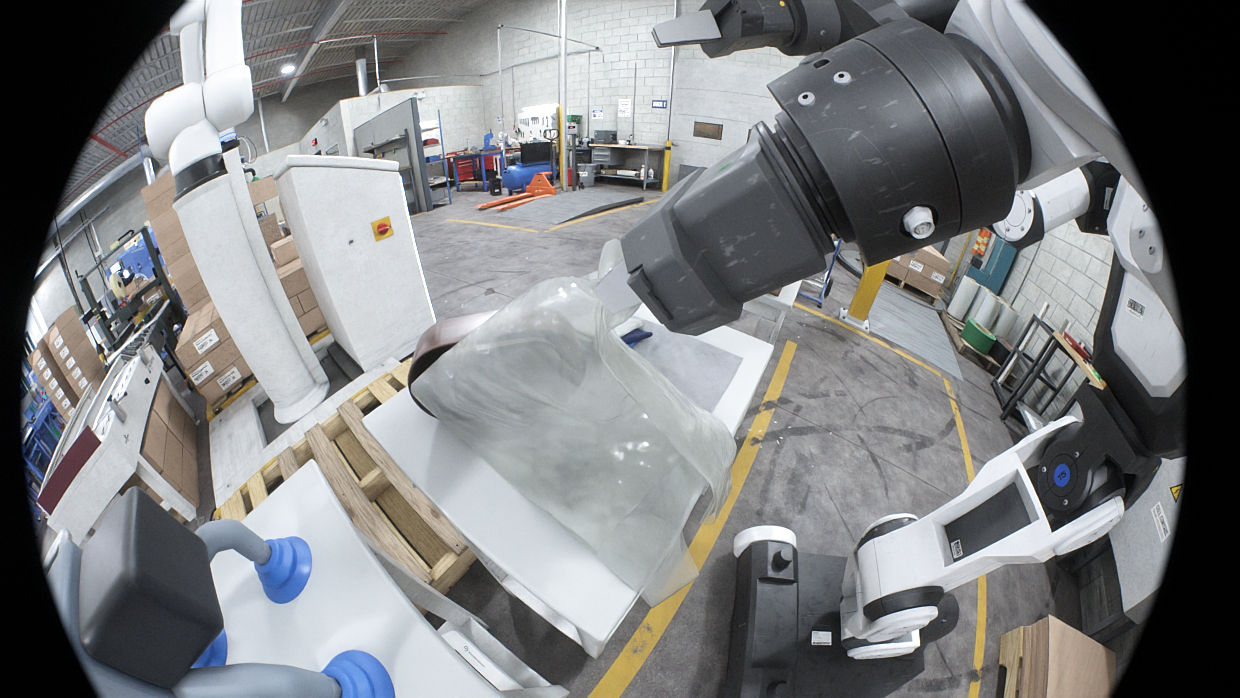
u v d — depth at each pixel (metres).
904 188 0.064
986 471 0.281
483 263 2.762
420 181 4.546
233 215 0.718
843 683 0.551
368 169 1.049
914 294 2.824
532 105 6.254
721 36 0.182
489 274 2.566
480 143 7.542
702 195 0.102
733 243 0.108
